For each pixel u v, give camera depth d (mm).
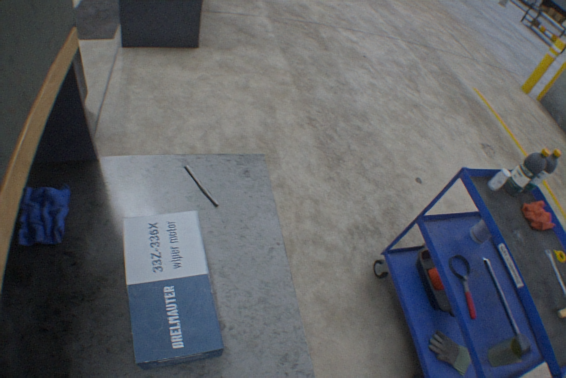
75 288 624
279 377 623
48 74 428
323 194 2092
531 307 852
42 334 549
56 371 517
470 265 1352
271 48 3056
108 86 2255
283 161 2181
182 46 2734
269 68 2823
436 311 1552
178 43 2699
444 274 1253
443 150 2720
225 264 745
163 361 533
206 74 2575
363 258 1876
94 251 683
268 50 3019
